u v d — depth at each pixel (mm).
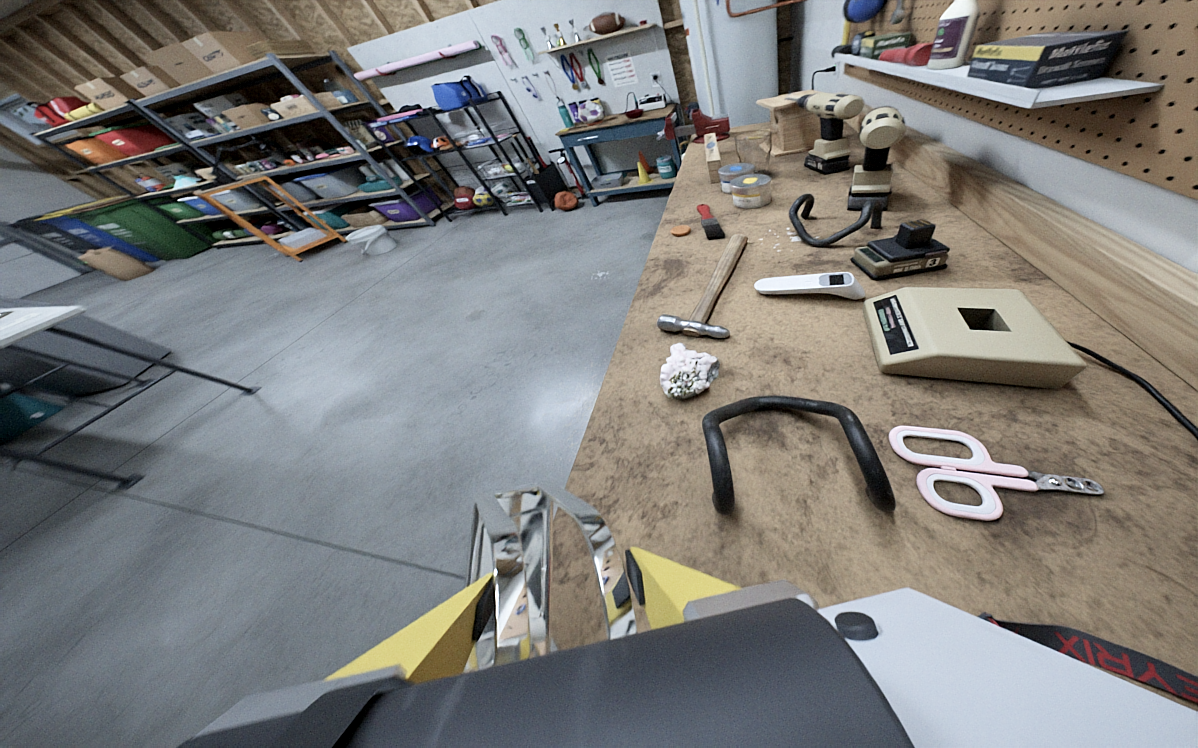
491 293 2238
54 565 1222
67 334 1376
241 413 1719
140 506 1364
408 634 84
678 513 320
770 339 474
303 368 1941
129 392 2084
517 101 3027
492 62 2811
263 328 2450
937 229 613
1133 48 356
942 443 326
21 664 984
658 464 361
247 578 1060
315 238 3636
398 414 1508
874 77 1016
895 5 844
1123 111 371
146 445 1657
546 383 1493
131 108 3067
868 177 674
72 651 986
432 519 1101
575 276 2212
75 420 1947
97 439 1767
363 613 928
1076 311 418
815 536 286
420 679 69
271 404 1732
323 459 1383
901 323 398
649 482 348
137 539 1245
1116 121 379
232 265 3910
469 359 1727
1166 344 340
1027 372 332
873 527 284
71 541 1291
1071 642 216
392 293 2519
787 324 492
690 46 2128
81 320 2094
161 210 4249
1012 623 217
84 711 869
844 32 1126
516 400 1445
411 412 1504
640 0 2357
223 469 1440
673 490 337
